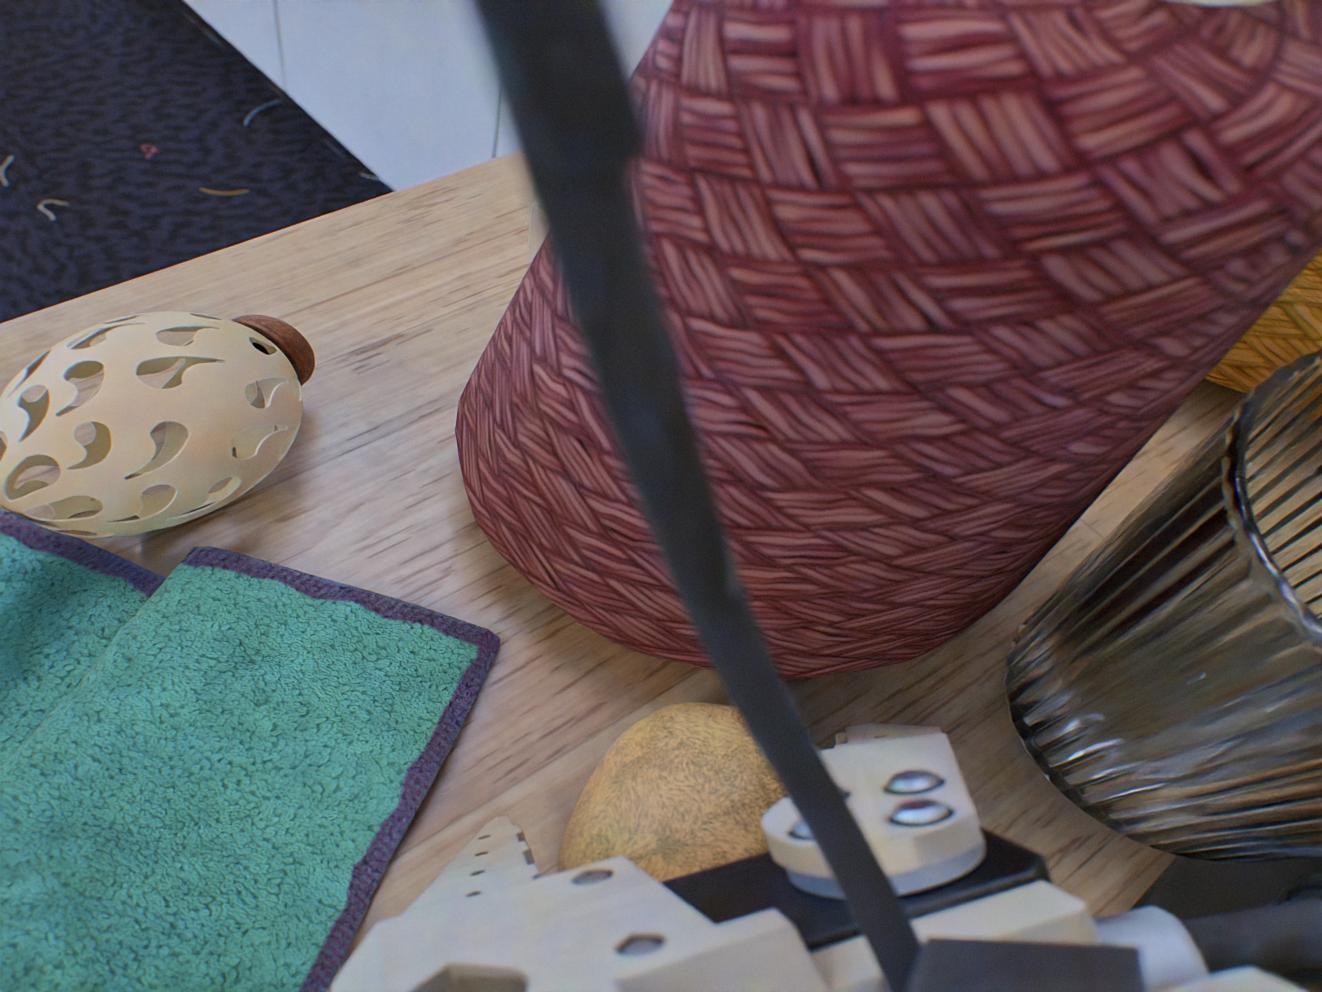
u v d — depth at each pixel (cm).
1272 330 24.6
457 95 97.8
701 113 11.7
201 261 25.0
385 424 23.5
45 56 133.7
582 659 21.4
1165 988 7.7
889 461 13.7
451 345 24.9
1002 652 23.0
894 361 12.2
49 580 18.5
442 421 23.8
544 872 19.1
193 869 17.2
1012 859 11.3
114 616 19.8
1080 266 10.7
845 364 12.4
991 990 7.6
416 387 24.1
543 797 19.8
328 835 18.3
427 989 10.3
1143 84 9.6
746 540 15.8
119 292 24.1
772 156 11.1
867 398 12.8
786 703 8.1
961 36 9.6
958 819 11.0
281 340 21.1
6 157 124.3
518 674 21.0
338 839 18.4
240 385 19.1
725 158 11.6
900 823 11.1
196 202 125.4
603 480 16.3
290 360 21.4
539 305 16.4
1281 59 10.0
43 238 119.1
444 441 23.5
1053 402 12.7
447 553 22.1
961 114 9.8
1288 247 11.2
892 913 8.9
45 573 18.4
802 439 13.7
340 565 21.6
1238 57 9.9
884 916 8.9
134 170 126.4
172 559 21.1
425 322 25.1
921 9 9.7
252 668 19.3
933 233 10.7
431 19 93.4
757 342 12.7
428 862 18.9
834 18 10.1
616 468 15.9
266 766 18.5
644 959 9.8
